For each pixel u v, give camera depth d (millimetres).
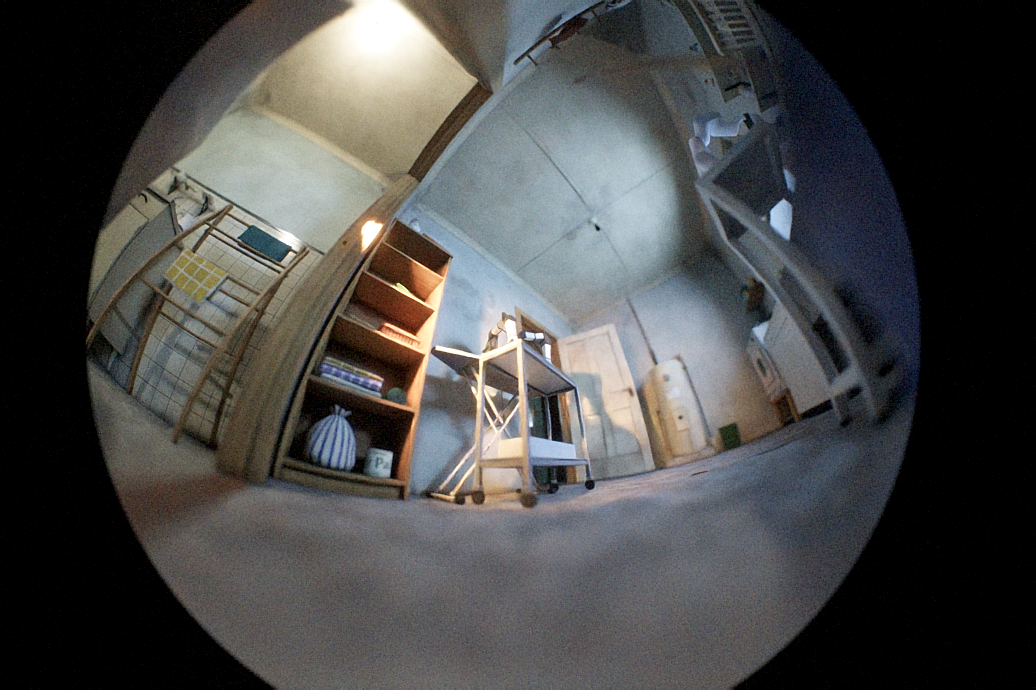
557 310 3845
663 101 1214
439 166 1915
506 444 1063
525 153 1854
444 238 2388
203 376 331
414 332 1556
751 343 1634
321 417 889
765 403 1515
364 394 875
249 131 808
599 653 50
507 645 70
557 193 2206
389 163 1834
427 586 151
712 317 2358
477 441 1043
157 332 304
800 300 641
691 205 2098
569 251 2858
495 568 213
